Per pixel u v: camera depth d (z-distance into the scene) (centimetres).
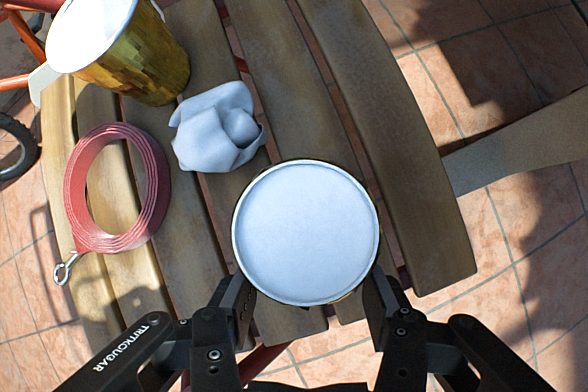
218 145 16.9
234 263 20.4
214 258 20.6
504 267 57.4
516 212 58.0
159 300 21.0
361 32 20.4
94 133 20.7
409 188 19.1
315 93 20.5
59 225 23.0
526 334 54.8
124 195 22.0
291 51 21.0
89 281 22.1
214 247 20.7
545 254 55.8
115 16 17.0
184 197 21.3
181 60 19.9
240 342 10.1
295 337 19.4
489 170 48.3
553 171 56.9
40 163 77.6
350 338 61.3
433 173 19.0
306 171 11.0
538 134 34.5
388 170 19.4
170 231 21.2
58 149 23.6
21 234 77.2
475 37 62.0
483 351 6.4
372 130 19.8
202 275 20.6
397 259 61.4
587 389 48.4
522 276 56.5
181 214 21.2
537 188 57.4
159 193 19.8
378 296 10.1
